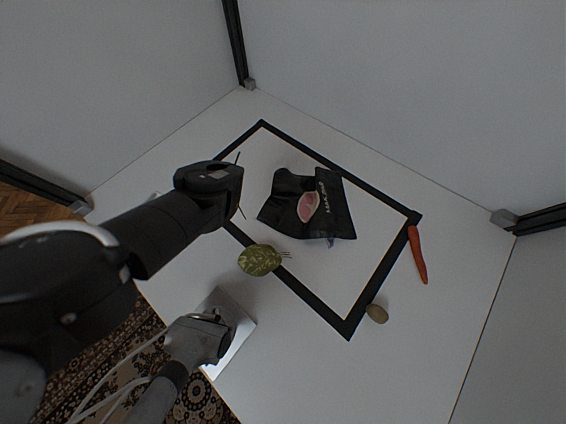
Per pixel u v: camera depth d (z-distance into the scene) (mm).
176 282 526
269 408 409
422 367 428
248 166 682
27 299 95
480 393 377
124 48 513
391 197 609
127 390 272
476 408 367
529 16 309
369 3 422
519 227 517
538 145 408
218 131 761
